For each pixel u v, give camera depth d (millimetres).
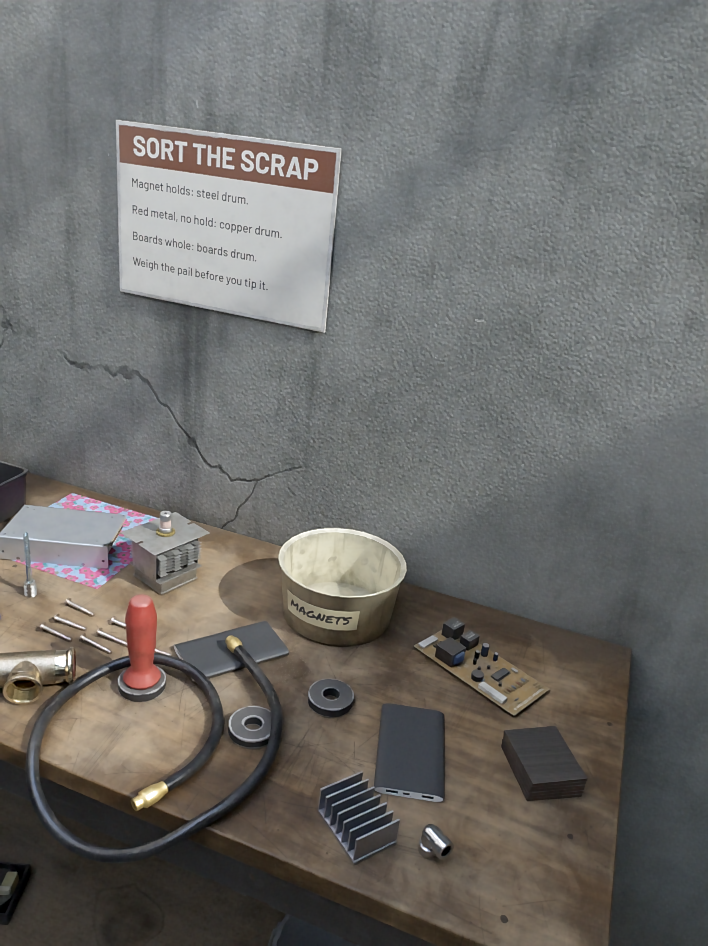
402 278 1023
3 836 1497
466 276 992
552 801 828
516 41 878
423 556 1164
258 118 1014
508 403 1032
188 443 1244
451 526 1129
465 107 921
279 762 838
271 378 1147
